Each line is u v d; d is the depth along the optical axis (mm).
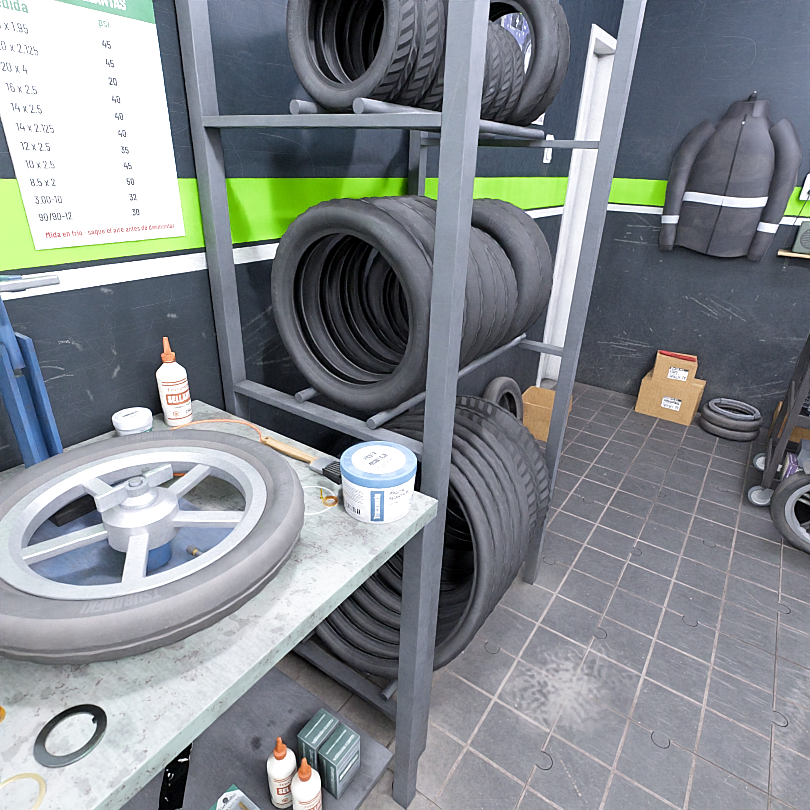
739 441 2989
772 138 2597
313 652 1487
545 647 1662
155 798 1073
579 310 1469
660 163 3002
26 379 801
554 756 1356
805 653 1679
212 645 609
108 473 777
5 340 746
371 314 1328
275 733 1202
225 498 869
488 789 1279
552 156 2536
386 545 778
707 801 1273
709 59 2726
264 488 735
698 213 2889
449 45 692
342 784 1080
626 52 1207
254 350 1321
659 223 3106
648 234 3158
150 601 528
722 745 1399
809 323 2863
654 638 1712
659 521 2282
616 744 1391
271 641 617
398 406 1101
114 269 984
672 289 3186
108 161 923
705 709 1491
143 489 667
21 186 829
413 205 1039
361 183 1477
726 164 2728
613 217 3235
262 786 1101
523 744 1381
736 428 2957
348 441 1772
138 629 519
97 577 687
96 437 1036
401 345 1358
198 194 1082
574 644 1677
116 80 898
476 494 1359
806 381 2106
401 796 1220
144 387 1101
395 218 931
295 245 1043
